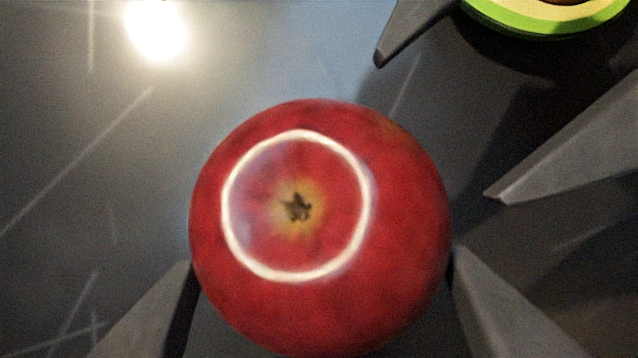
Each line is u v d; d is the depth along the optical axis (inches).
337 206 3.84
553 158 4.75
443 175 10.27
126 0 10.18
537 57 10.38
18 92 10.09
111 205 10.09
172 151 10.14
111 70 10.15
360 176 3.76
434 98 10.30
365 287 3.65
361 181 3.75
